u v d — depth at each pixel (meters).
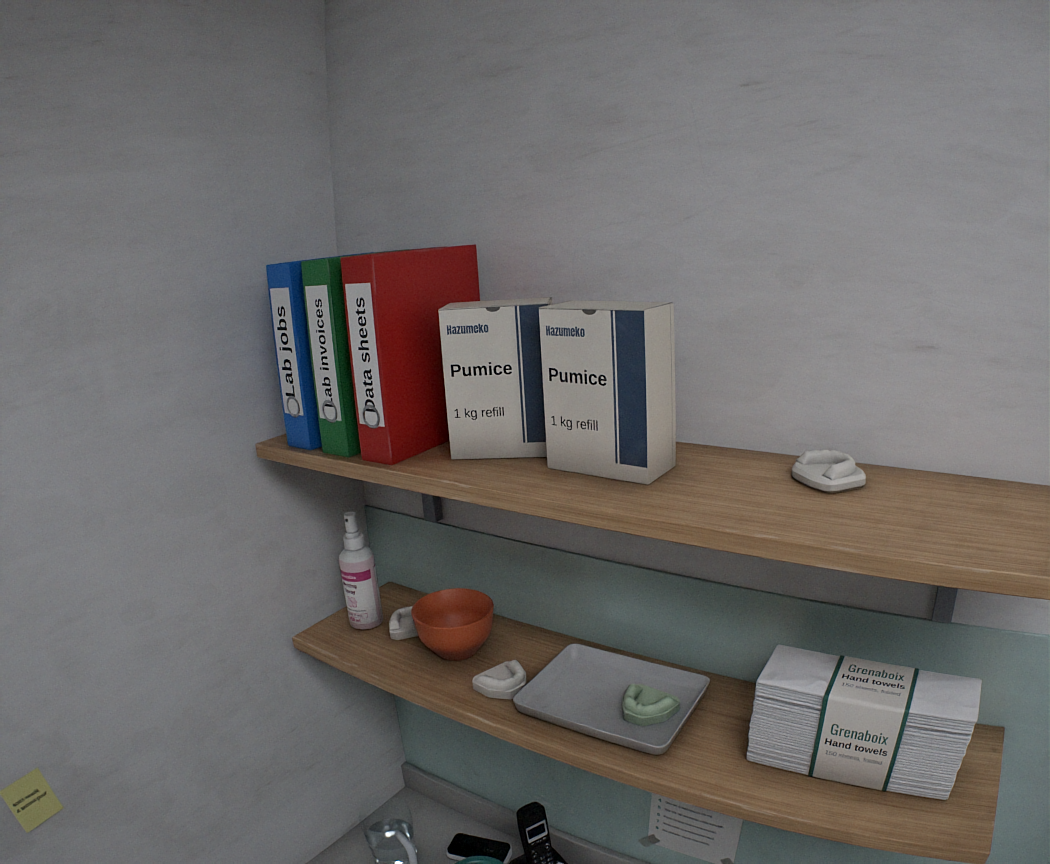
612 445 0.716
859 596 0.751
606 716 0.810
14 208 0.648
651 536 0.628
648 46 0.730
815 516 0.595
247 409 0.977
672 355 0.716
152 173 0.801
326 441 0.873
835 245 0.679
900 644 0.726
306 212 1.022
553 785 1.104
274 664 1.048
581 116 0.801
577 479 0.733
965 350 0.626
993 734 0.651
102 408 0.788
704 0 0.678
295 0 0.931
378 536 1.183
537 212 0.868
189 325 0.883
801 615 0.792
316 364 0.848
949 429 0.653
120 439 0.814
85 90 0.692
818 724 0.648
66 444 0.749
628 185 0.792
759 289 0.738
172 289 0.854
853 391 0.706
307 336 0.871
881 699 0.612
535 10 0.793
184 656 0.909
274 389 1.013
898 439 0.688
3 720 0.662
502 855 1.116
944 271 0.619
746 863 0.920
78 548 0.770
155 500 0.863
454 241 0.951
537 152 0.846
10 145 0.623
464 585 1.095
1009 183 0.554
